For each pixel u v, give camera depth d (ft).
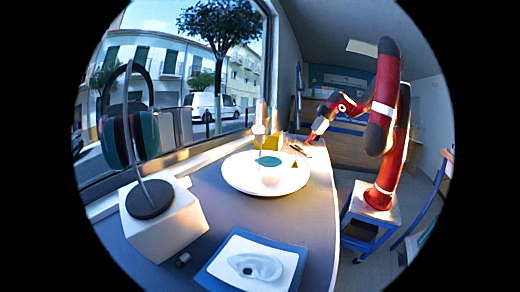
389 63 0.567
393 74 0.578
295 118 4.589
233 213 0.860
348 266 0.989
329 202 0.971
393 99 0.682
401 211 1.608
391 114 0.750
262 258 0.301
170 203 0.468
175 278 0.177
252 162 1.461
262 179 1.093
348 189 3.784
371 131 1.004
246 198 1.062
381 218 0.852
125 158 0.305
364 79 8.716
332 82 10.465
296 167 1.361
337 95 1.659
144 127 0.397
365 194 1.431
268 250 0.361
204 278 0.206
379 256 0.744
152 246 0.239
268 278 0.212
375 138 0.959
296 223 0.773
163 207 0.409
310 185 1.281
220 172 1.489
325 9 2.717
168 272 0.192
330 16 3.140
